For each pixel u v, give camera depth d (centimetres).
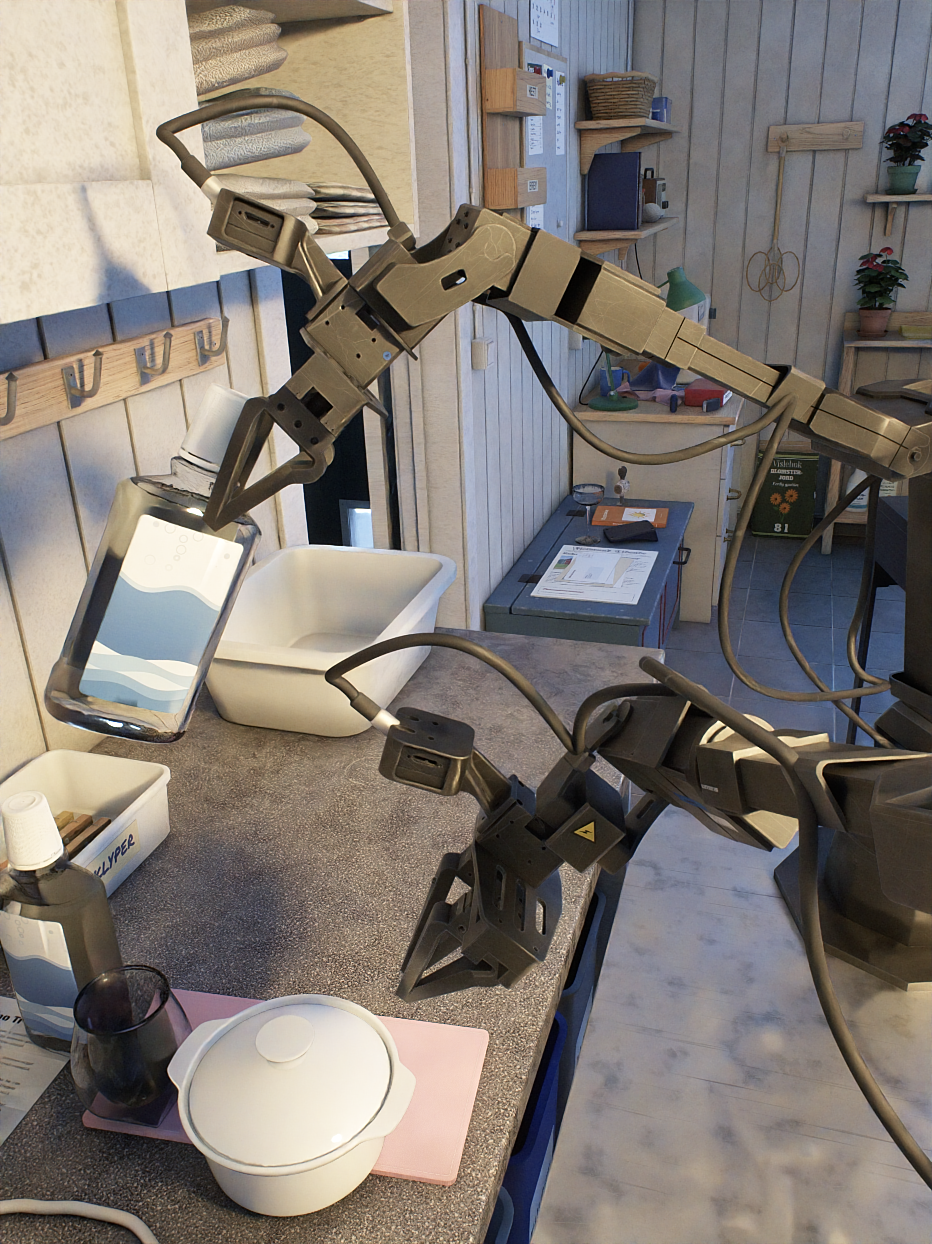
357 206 108.5
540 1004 78.7
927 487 71.4
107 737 119.2
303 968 83.2
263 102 56.6
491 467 262.2
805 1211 62.4
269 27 89.2
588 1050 74.4
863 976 80.1
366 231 108.9
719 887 90.6
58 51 58.9
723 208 404.1
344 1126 61.1
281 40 117.8
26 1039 77.2
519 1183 112.5
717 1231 61.4
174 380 123.2
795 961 81.9
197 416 56.4
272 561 137.3
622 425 342.1
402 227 57.7
